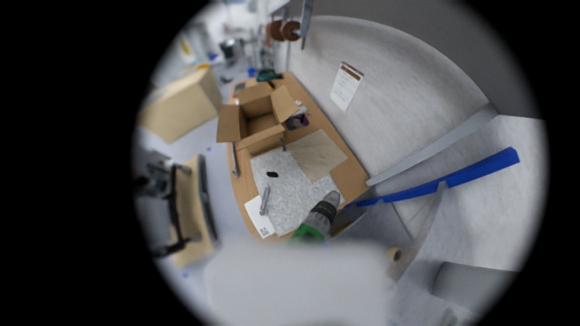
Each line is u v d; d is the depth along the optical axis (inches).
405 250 20.03
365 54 12.81
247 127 21.51
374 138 22.20
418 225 19.72
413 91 11.13
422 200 17.30
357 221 20.15
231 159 17.38
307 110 30.39
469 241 8.33
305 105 31.10
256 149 19.35
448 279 3.23
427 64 7.21
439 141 9.45
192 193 22.74
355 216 35.90
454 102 7.19
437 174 13.24
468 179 7.36
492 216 5.13
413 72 9.39
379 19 4.84
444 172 12.02
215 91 40.61
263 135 14.80
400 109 14.48
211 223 26.27
